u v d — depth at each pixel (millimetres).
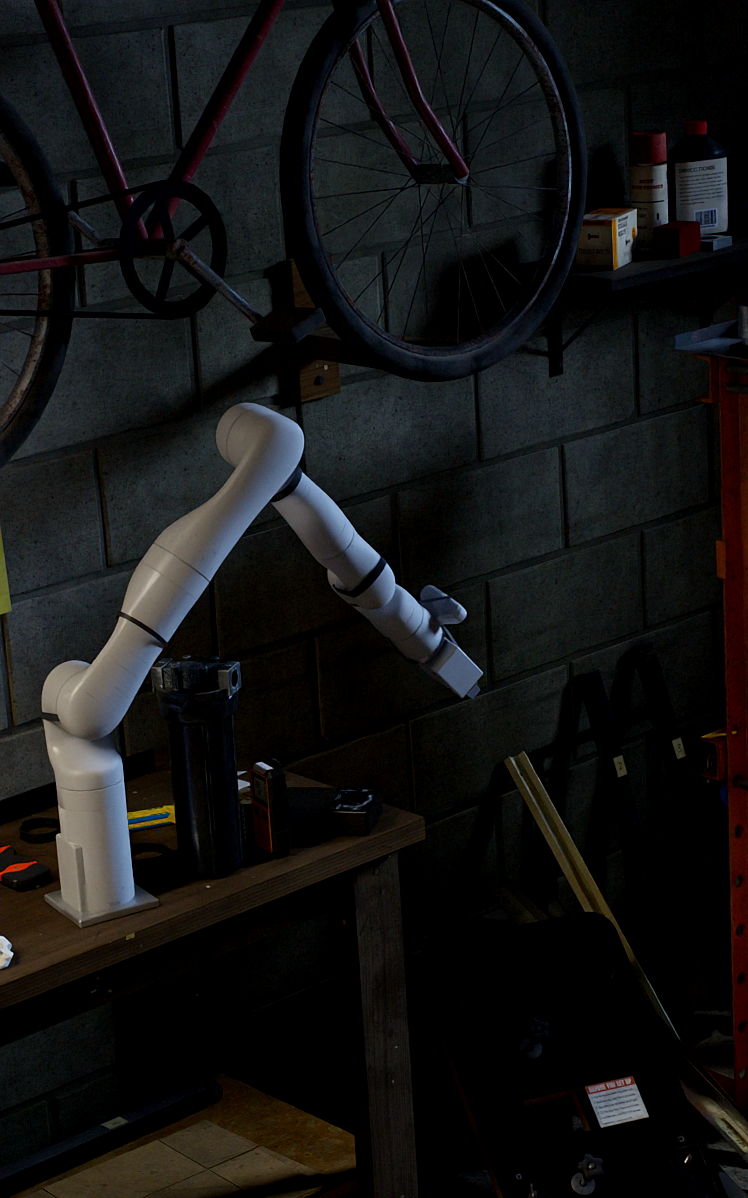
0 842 3884
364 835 3874
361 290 4413
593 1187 4280
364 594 3812
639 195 4663
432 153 4465
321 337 4270
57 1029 4257
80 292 4040
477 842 4837
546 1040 4365
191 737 3688
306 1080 4652
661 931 4940
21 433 3560
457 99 4483
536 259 4674
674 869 5231
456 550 4670
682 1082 4538
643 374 4915
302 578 4439
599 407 4850
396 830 3902
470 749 4782
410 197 4449
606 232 4511
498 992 4473
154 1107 4258
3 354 3961
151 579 3574
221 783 3716
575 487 4845
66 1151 4137
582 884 4799
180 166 3701
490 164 4559
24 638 4078
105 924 3627
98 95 3992
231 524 3594
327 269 3887
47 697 3596
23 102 3905
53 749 3625
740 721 4490
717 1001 5128
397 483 4545
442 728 4724
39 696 4117
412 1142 4088
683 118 4866
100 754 3625
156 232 3677
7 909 3699
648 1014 4491
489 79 4524
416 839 3933
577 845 5024
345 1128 4733
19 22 3877
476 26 4482
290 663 4454
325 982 4642
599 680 4926
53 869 3829
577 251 4543
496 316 4633
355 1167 4105
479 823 4832
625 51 4732
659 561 5037
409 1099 4067
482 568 4721
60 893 3713
